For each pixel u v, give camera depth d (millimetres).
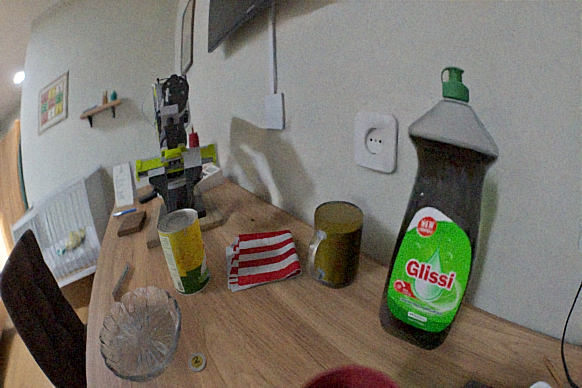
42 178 610
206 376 179
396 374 174
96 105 1016
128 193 634
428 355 181
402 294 205
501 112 156
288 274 329
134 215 508
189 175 363
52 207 759
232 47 650
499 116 161
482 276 216
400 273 202
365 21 288
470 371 131
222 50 717
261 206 595
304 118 462
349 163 396
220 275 343
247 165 723
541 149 102
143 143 1587
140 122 1515
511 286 164
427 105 253
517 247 157
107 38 949
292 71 455
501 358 112
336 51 353
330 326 252
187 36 1107
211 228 483
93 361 116
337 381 117
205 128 1036
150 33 1313
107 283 267
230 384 176
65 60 576
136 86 1386
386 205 351
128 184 632
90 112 970
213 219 490
